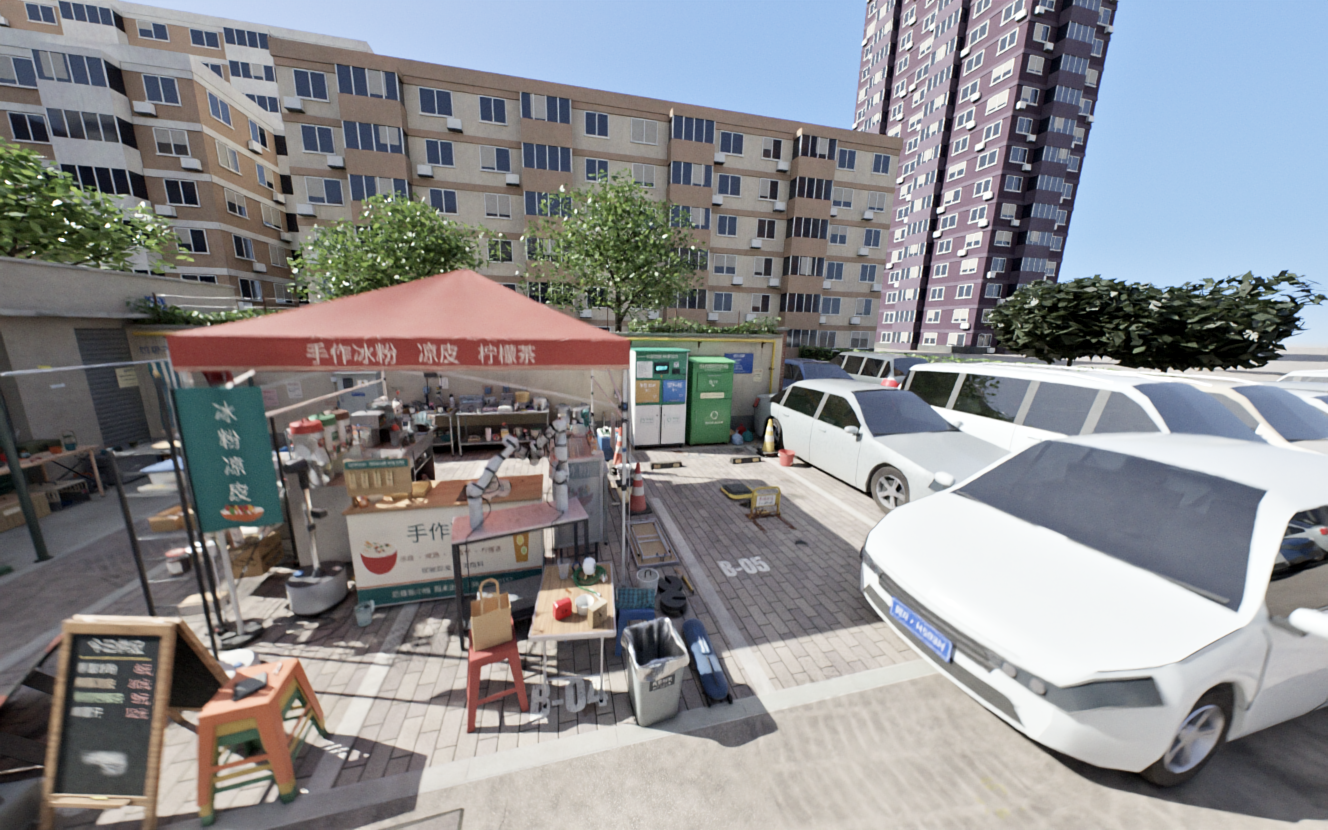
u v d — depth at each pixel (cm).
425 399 717.3
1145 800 197.3
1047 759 215.5
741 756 214.1
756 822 185.5
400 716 232.5
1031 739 226.0
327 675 258.6
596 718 233.5
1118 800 197.0
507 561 335.9
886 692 253.8
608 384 791.2
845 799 195.3
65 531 426.7
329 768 204.7
